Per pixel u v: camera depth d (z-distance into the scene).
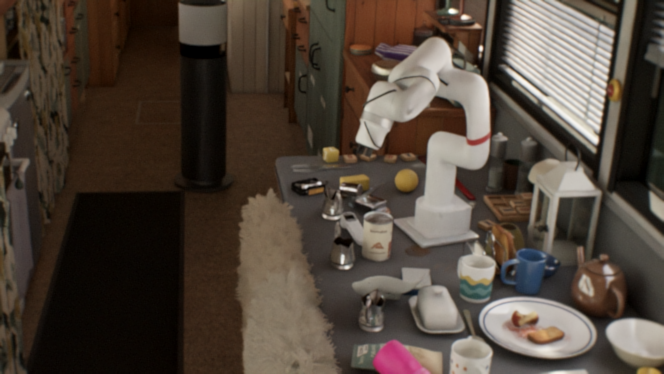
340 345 2.020
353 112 3.834
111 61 6.494
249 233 2.532
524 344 2.031
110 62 6.496
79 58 5.543
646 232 2.144
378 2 3.950
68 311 3.584
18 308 2.919
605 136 2.364
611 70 2.316
